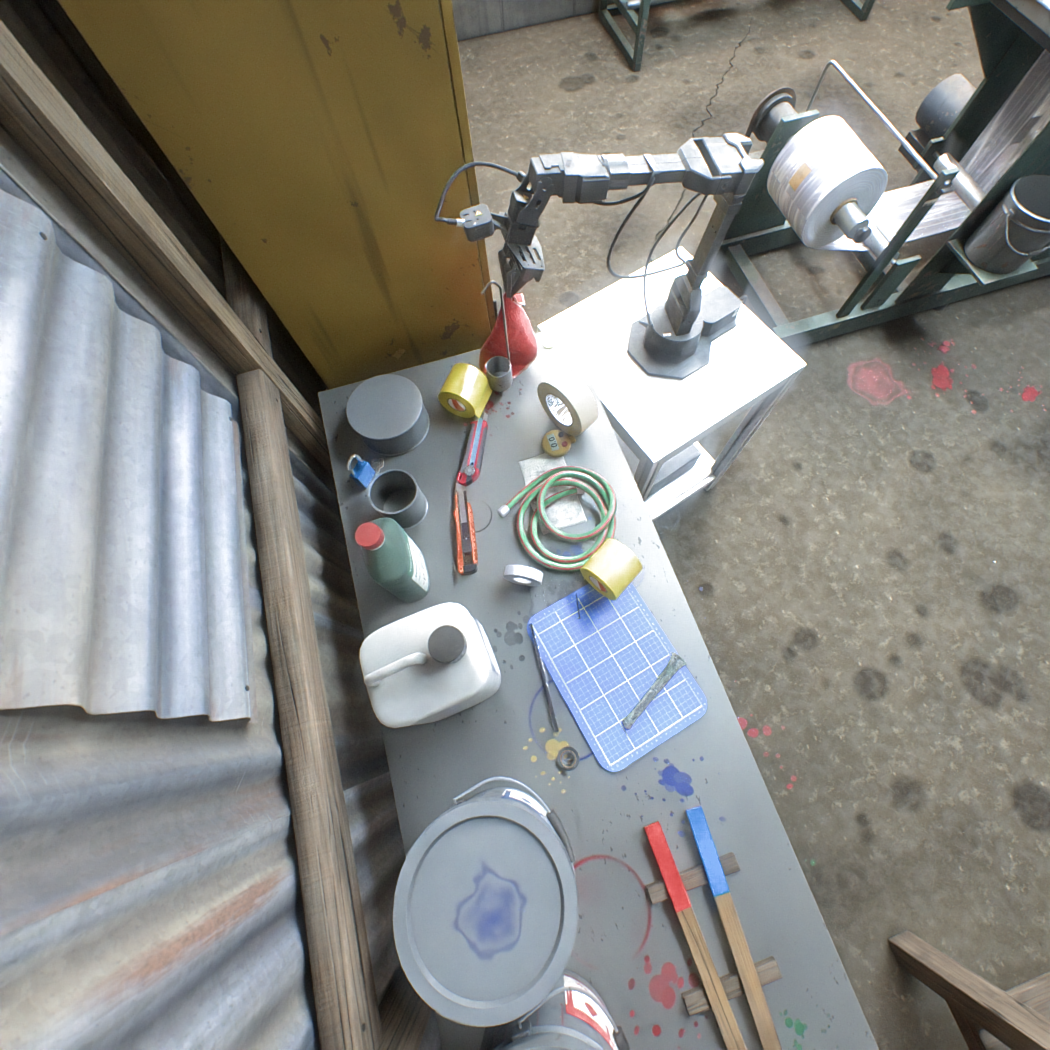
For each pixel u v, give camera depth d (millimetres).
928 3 2939
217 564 639
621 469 1006
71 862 372
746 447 1918
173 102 647
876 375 2024
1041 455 1884
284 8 601
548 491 989
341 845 653
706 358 1182
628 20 2657
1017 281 2122
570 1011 613
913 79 2691
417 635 673
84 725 414
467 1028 701
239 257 855
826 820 1474
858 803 1488
